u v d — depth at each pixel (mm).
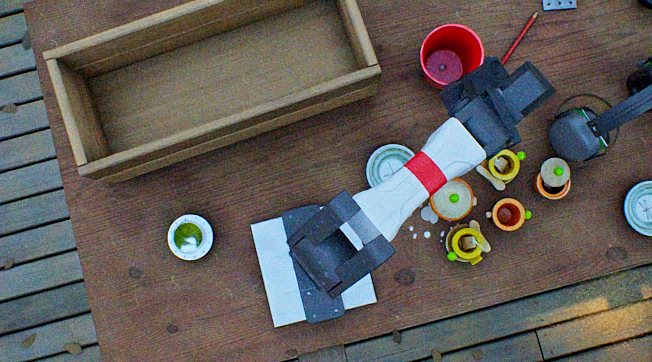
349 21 1100
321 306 1172
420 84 1230
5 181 2022
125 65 1207
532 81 856
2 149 2032
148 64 1215
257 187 1219
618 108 1028
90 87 1210
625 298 1935
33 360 2009
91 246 1217
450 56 1225
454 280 1192
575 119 1111
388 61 1236
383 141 1221
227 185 1221
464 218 1203
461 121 824
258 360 1188
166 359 1193
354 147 1221
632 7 1233
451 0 1244
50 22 1262
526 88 859
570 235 1195
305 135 1226
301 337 1190
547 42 1231
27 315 1979
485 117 836
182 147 1096
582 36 1230
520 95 864
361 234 789
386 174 1205
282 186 1218
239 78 1208
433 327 1943
